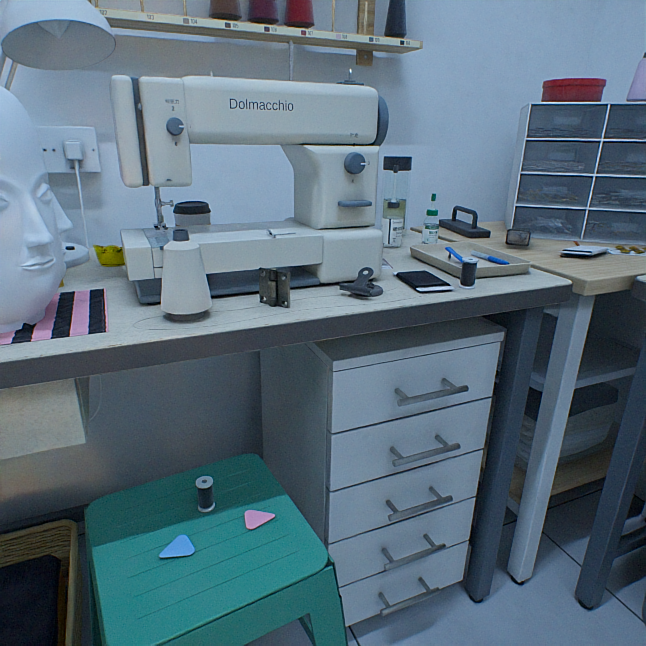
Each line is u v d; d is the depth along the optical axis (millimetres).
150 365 575
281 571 628
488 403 930
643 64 1112
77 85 952
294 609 626
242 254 695
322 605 649
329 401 791
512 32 1287
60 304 672
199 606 579
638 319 1372
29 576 1000
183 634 553
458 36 1231
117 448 1238
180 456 1318
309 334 647
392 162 1104
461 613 1082
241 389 1324
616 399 1263
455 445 871
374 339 834
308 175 770
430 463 927
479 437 953
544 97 1156
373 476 873
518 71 1334
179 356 585
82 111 969
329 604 655
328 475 839
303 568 632
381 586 987
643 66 1113
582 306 897
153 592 596
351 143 749
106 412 1195
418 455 842
